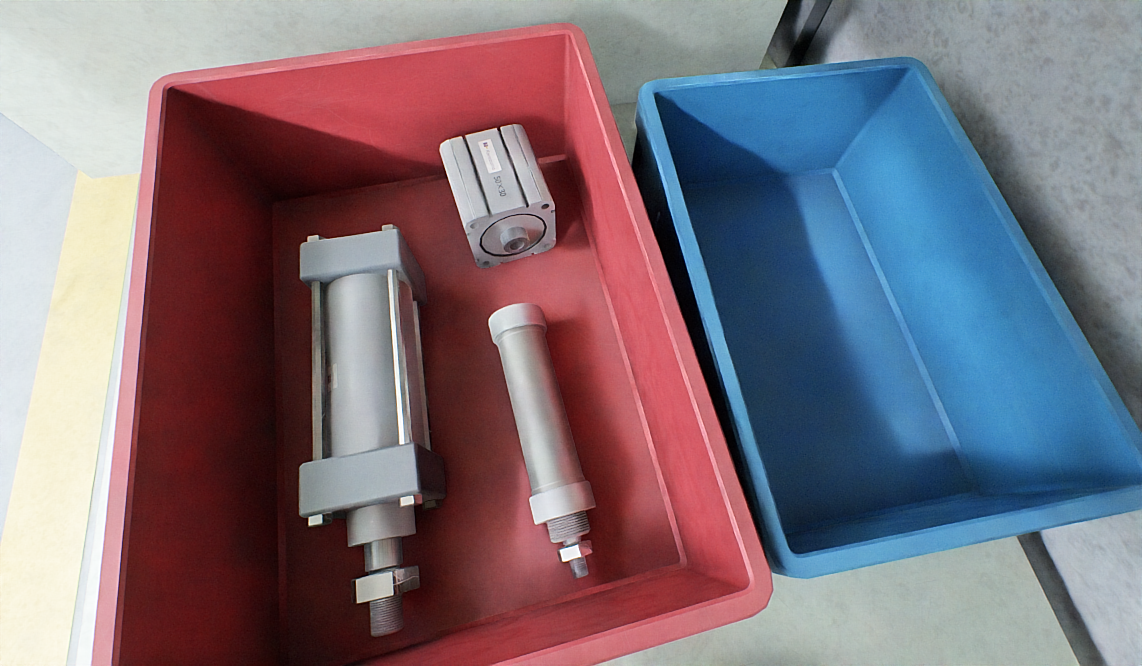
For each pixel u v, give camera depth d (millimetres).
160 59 338
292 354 343
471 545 302
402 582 256
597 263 379
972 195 300
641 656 294
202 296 274
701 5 384
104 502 313
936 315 340
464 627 284
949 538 217
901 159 350
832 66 324
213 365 271
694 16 392
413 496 255
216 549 243
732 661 295
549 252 382
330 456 270
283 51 350
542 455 291
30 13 297
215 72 287
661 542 308
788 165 408
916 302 356
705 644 297
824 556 212
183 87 286
